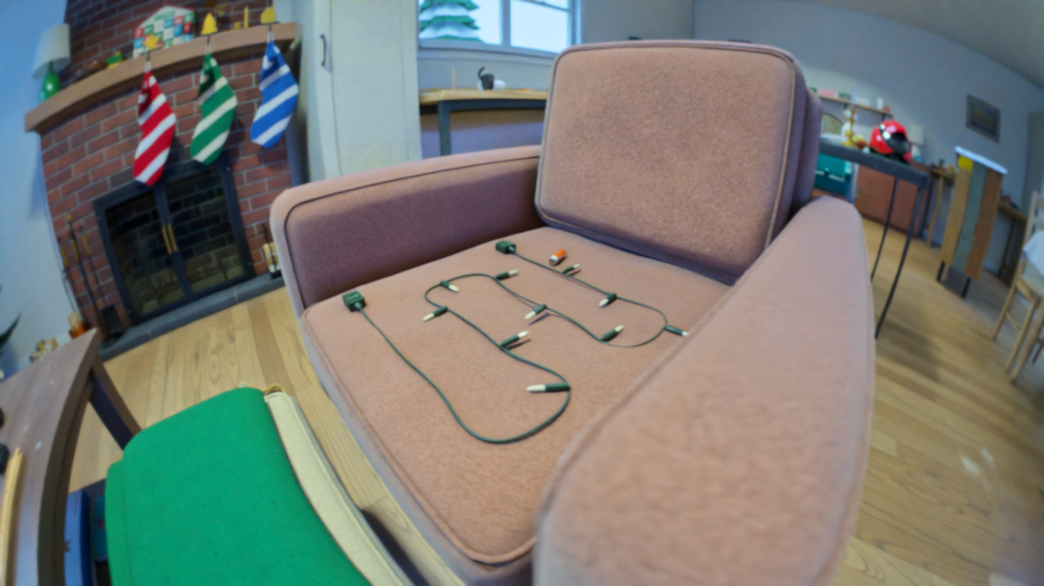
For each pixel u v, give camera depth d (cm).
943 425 62.8
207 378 95.9
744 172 49.8
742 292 22.0
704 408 12.6
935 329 110.2
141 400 80.0
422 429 32.9
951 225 137.8
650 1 327.1
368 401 36.9
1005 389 60.2
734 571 7.7
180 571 17.1
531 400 36.1
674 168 58.0
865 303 20.6
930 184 240.2
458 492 27.4
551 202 80.0
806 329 16.6
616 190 66.9
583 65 65.7
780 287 21.1
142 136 88.8
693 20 399.6
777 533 7.9
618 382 38.0
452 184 71.0
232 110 115.1
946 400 71.1
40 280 72.6
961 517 34.2
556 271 62.2
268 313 135.2
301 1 121.7
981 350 87.5
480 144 259.6
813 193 344.2
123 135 84.7
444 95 154.8
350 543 28.5
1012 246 153.8
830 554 7.3
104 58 68.6
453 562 24.4
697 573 8.3
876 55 237.7
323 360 44.9
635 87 58.4
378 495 68.5
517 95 182.0
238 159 132.9
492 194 78.2
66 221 71.8
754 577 7.4
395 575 27.0
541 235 78.7
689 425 11.9
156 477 25.1
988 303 127.8
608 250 72.8
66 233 72.9
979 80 128.7
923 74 196.7
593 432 13.9
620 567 9.7
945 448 55.4
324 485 34.7
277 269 153.8
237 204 138.3
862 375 13.9
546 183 80.0
